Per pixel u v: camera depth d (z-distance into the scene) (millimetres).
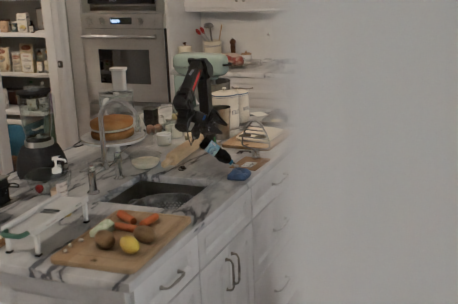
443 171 162
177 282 2368
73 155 3458
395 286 175
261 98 5508
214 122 3171
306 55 170
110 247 2302
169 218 2549
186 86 3169
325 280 184
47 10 5864
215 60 3985
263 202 3204
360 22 158
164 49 5661
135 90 5865
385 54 160
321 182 177
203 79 3313
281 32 183
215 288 2785
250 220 3066
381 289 176
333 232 179
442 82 157
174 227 2471
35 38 6906
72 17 5965
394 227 171
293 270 189
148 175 3117
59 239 2457
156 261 2259
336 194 174
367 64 160
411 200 167
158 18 5606
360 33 159
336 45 164
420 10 155
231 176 2991
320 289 185
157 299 2325
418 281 172
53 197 2582
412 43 157
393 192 168
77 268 2227
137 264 2189
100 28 5887
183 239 2428
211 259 2707
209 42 5972
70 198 2598
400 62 159
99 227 2402
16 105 7017
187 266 2533
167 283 2398
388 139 165
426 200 166
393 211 170
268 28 5967
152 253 2276
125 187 3024
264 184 3216
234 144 3469
